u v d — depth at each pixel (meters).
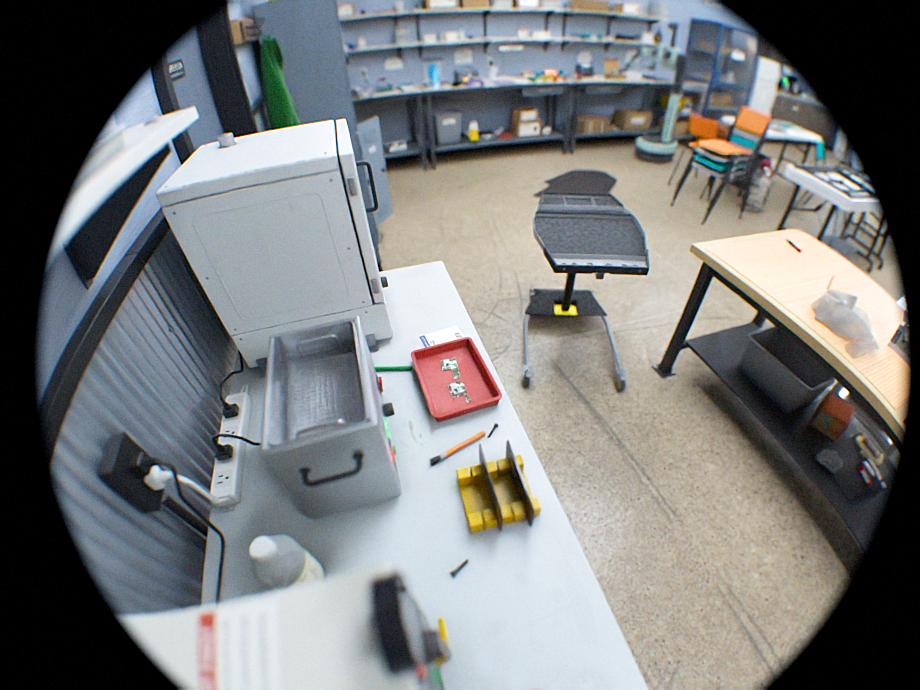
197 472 0.714
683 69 3.973
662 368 2.092
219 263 0.728
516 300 2.631
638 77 4.725
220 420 0.878
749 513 1.511
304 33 1.888
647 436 1.817
